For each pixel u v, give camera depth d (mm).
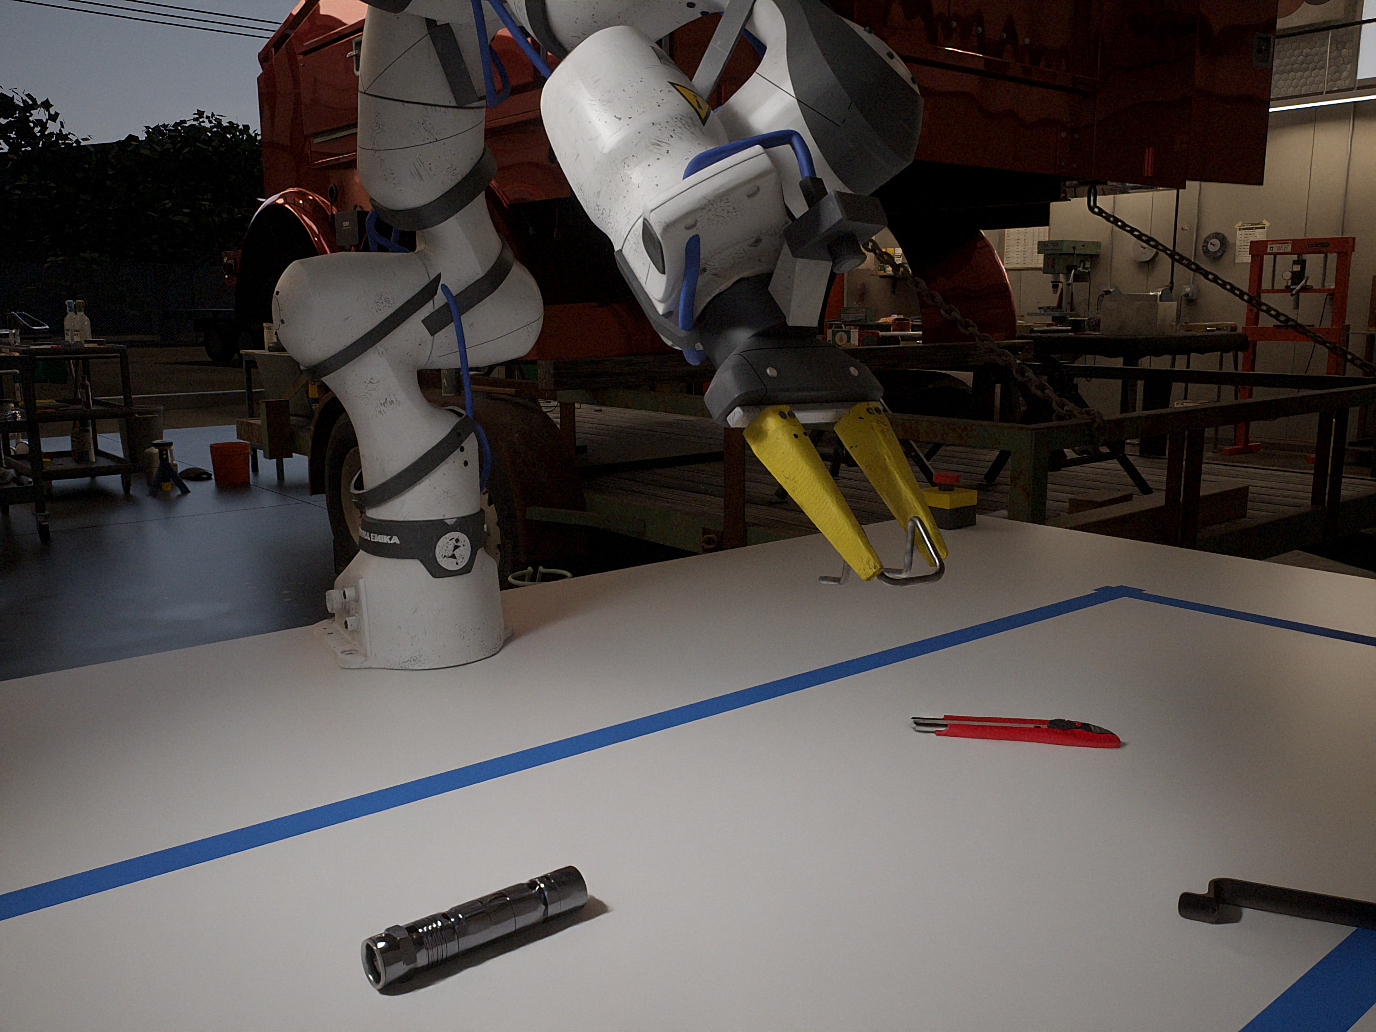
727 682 1074
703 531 3290
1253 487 3807
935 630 1239
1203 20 4342
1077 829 772
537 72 3270
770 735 942
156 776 867
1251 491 3728
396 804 816
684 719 979
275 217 5165
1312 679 1074
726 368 553
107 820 793
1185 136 4375
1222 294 8810
